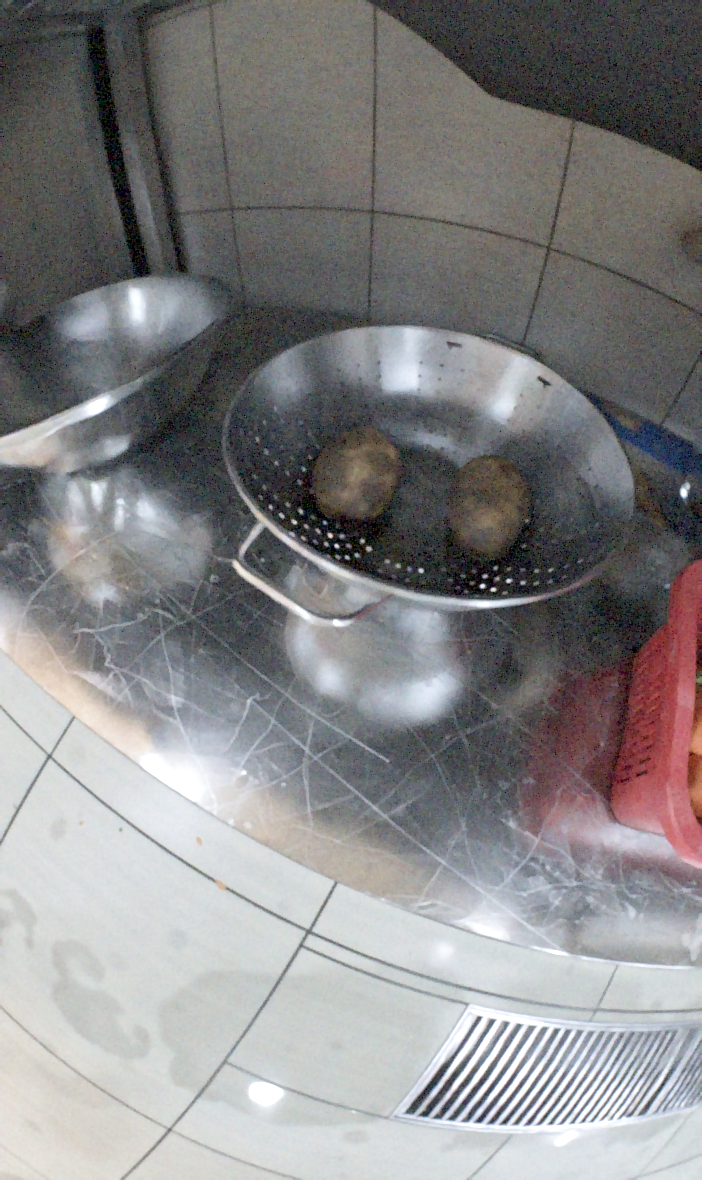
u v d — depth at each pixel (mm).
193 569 338
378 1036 278
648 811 178
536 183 310
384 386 359
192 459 411
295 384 320
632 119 98
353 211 446
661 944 161
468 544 296
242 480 225
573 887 200
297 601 185
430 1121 193
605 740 252
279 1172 136
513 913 196
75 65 197
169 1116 188
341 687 284
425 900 207
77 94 247
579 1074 200
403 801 242
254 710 276
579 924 185
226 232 540
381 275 519
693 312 325
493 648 296
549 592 182
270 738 266
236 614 315
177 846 404
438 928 350
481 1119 187
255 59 254
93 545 355
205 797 245
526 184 317
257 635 306
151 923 351
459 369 342
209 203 497
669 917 171
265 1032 282
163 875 384
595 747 251
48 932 325
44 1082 179
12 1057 192
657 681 223
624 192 259
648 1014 228
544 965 308
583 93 89
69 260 461
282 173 422
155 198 473
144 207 478
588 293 396
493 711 271
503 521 284
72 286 495
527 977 302
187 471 401
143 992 299
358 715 273
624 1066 186
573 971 296
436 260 464
